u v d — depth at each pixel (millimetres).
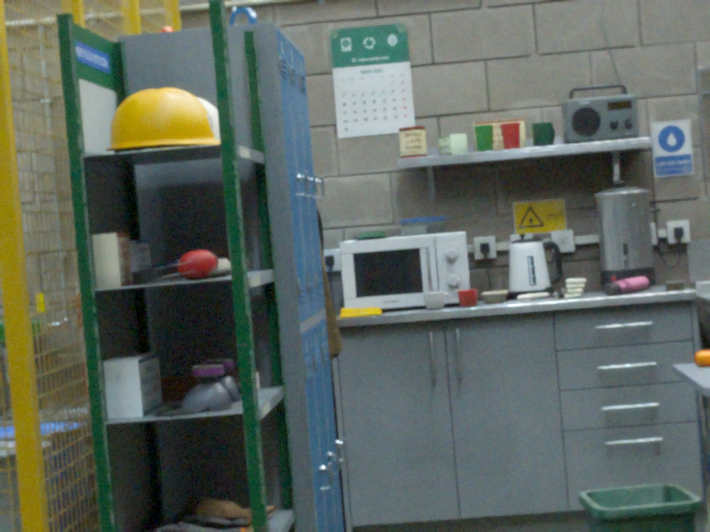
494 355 6341
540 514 6411
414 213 6909
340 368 6375
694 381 4717
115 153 4241
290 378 4940
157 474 4935
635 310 6307
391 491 6376
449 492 6364
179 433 4963
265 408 4437
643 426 6316
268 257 4900
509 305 6294
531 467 6344
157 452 4903
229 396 4363
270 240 4899
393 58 6892
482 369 6345
